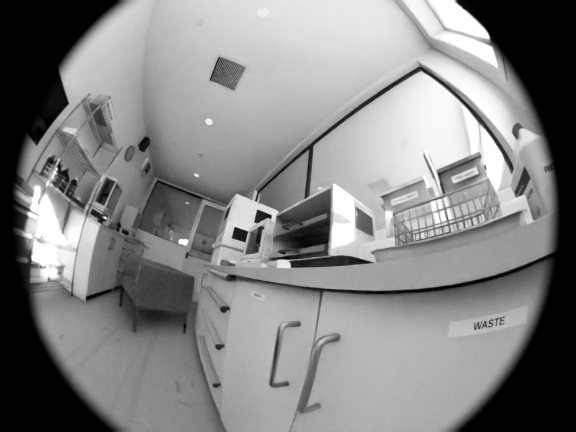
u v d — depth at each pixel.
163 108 1.503
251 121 1.809
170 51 0.743
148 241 2.920
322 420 0.095
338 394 0.114
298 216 0.842
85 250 0.688
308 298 0.242
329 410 0.103
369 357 0.119
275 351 0.197
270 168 2.668
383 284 0.134
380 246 0.359
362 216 0.622
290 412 0.139
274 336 0.272
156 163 2.753
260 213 1.585
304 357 0.191
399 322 0.115
